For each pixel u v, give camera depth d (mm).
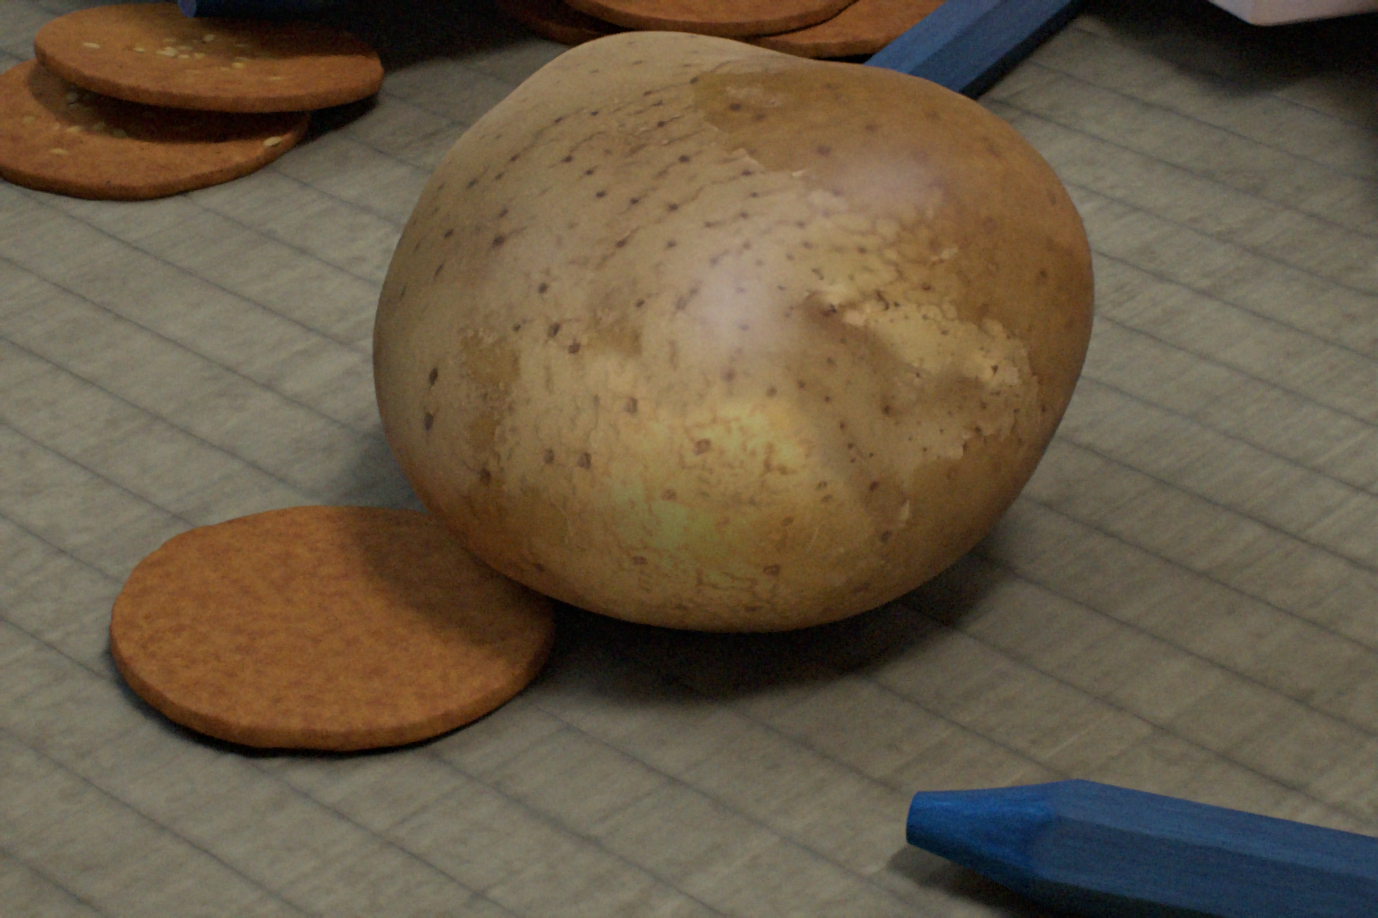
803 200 418
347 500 473
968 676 437
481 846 410
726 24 575
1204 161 552
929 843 399
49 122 561
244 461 481
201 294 520
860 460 416
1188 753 423
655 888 403
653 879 404
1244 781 418
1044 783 398
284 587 448
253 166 552
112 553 462
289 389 497
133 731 429
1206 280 520
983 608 450
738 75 434
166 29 577
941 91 432
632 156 425
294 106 554
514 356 418
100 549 463
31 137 556
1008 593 452
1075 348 431
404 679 431
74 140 555
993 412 425
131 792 419
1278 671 437
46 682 438
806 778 420
